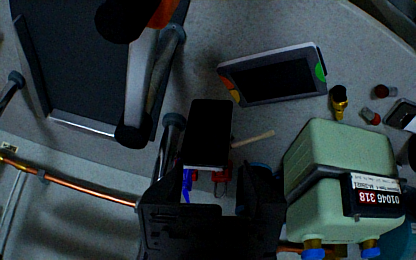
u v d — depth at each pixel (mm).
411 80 318
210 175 644
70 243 528
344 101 353
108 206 616
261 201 185
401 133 425
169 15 118
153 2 96
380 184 330
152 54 149
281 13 281
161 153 419
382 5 608
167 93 420
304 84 338
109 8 82
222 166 346
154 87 248
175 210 179
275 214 186
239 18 295
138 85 169
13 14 279
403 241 564
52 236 519
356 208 302
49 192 574
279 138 488
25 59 330
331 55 318
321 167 348
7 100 374
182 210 173
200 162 351
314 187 361
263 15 287
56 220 544
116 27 90
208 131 380
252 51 335
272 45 322
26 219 511
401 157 493
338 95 345
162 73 265
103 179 650
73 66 376
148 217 179
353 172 352
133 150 587
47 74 394
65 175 616
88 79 401
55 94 439
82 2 277
